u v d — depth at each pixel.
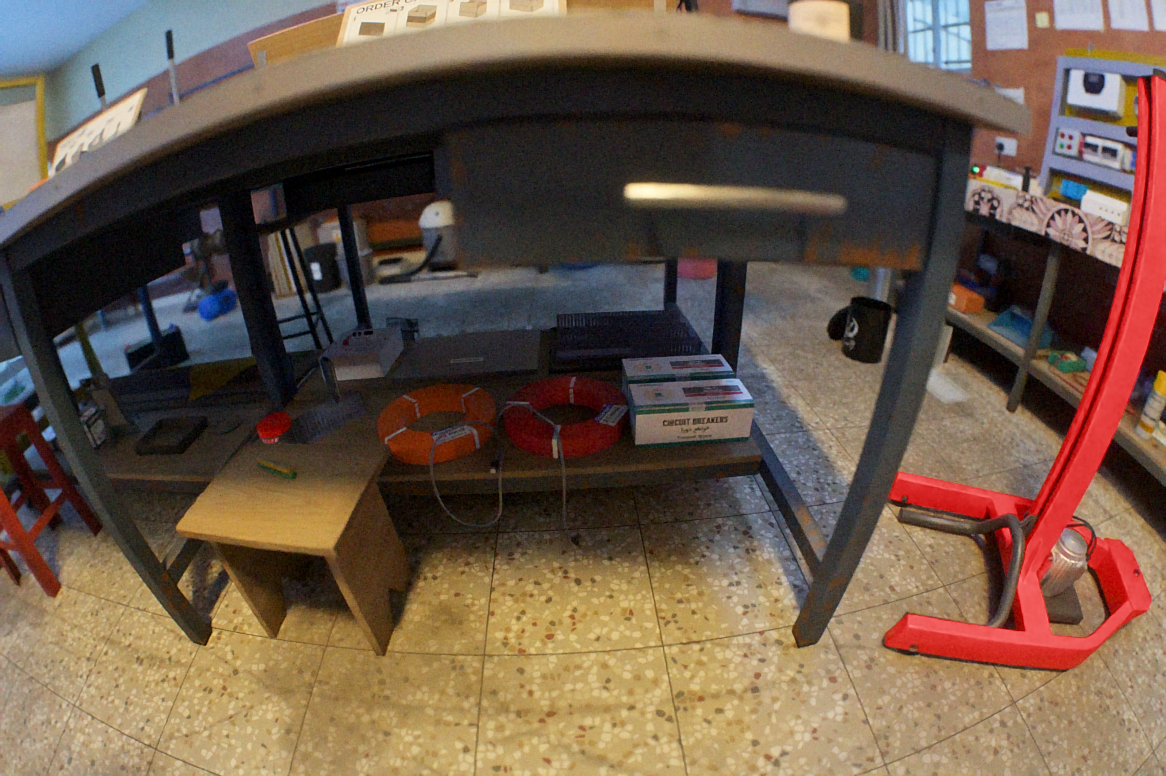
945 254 0.377
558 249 0.366
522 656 0.723
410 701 0.636
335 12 2.312
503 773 0.541
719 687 0.657
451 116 0.310
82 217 0.287
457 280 2.773
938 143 0.326
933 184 0.343
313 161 0.810
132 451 0.898
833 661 0.668
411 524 1.001
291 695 0.611
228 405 1.103
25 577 0.639
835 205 0.314
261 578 0.700
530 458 0.887
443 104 0.305
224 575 0.822
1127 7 0.512
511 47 0.247
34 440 0.663
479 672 0.693
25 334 0.328
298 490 0.639
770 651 0.705
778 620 0.758
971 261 2.046
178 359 1.918
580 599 0.829
